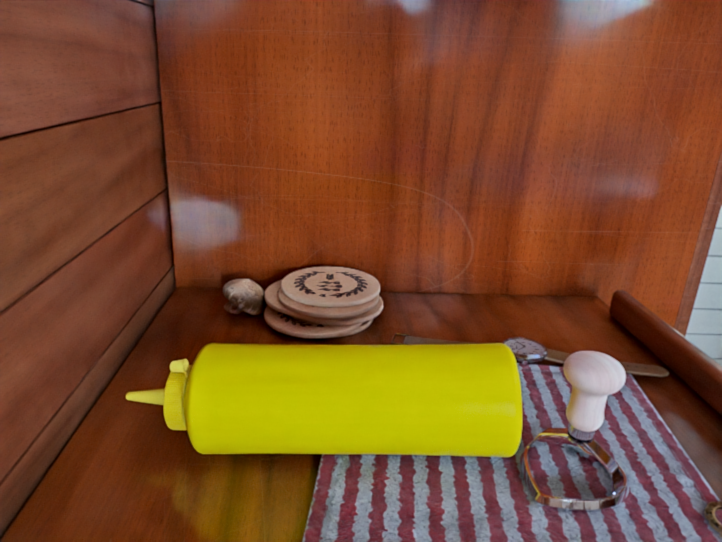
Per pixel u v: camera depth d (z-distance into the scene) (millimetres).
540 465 362
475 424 322
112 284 451
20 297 319
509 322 576
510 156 594
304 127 574
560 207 616
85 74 391
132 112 486
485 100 573
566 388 452
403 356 341
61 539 296
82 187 391
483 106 575
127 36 469
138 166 504
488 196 608
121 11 455
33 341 332
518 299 635
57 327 361
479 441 327
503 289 648
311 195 599
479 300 627
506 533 308
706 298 1379
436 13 542
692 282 656
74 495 326
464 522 314
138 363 468
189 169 584
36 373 336
